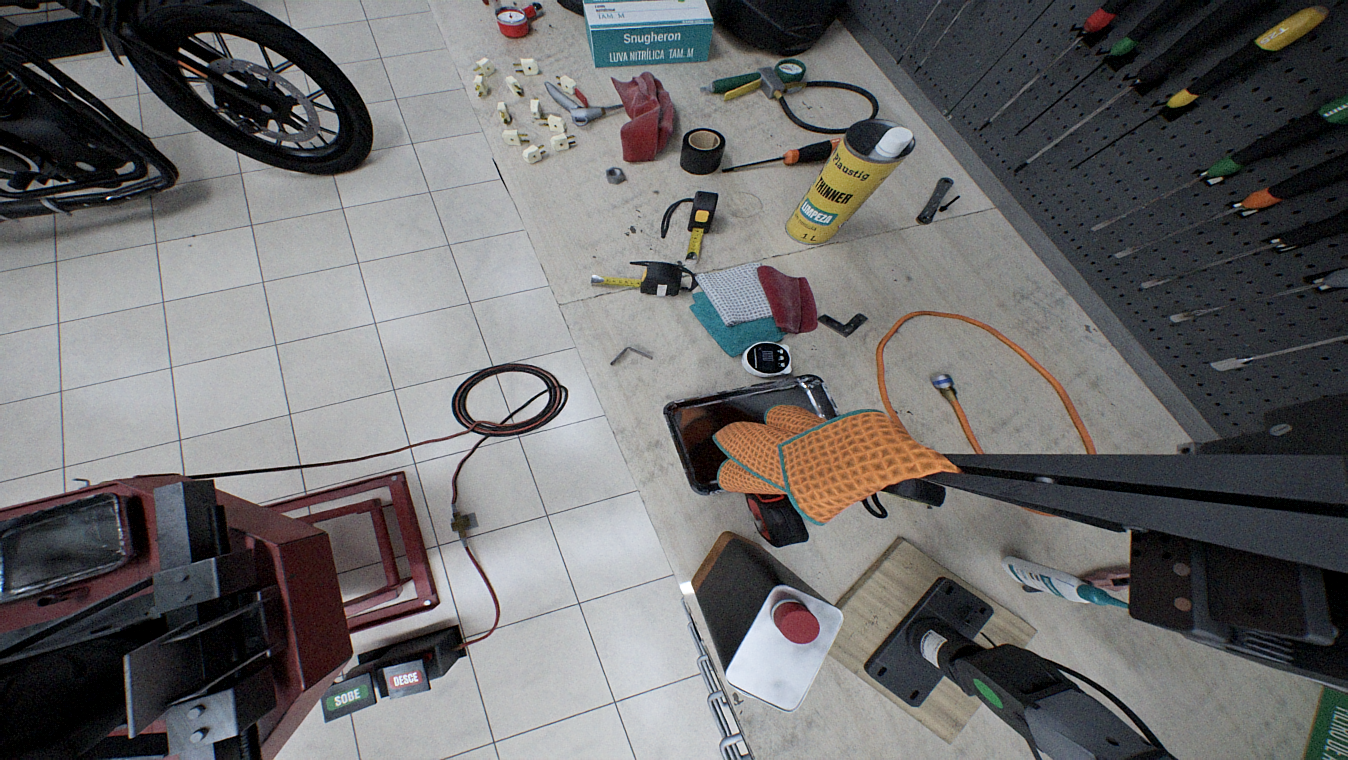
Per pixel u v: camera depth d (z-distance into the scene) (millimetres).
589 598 1229
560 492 1320
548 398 1413
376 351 1446
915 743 426
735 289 553
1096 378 558
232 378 1401
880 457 188
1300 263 398
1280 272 411
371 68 1857
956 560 482
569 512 1302
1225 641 110
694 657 1191
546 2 755
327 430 1357
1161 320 511
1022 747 428
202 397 1378
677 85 701
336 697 997
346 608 1066
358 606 1079
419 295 1518
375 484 1298
